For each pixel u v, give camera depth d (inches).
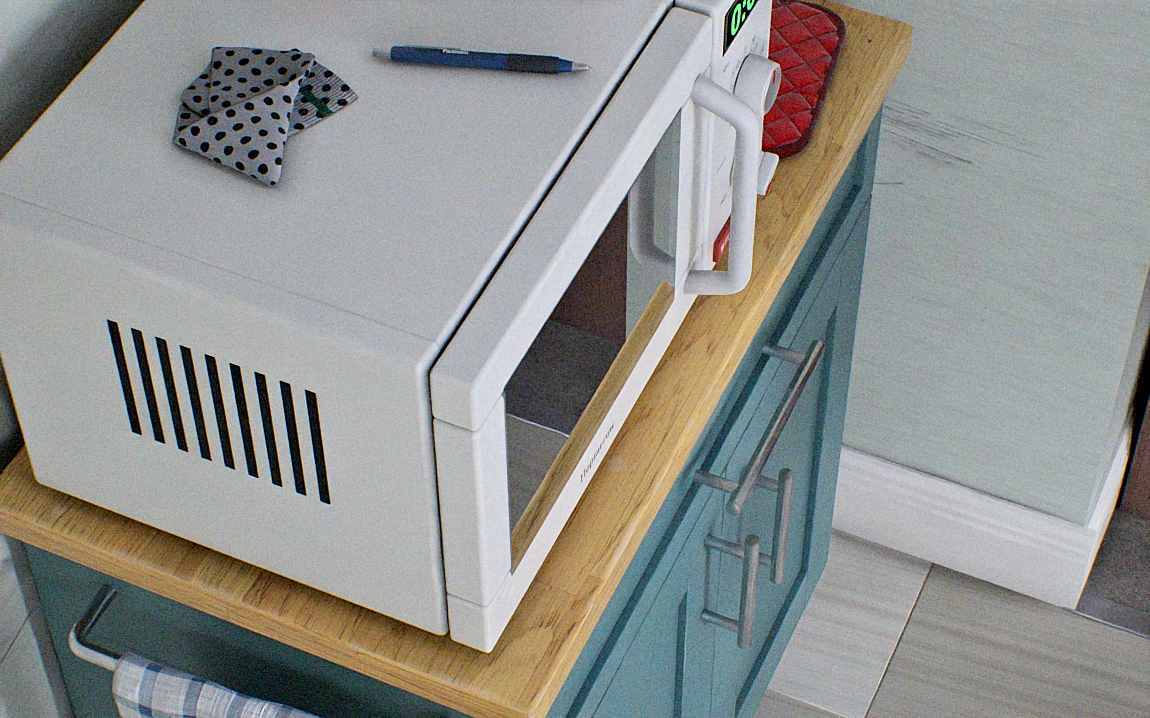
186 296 53.52
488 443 53.40
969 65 81.60
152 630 66.52
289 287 53.28
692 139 61.40
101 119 57.06
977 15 79.93
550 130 56.76
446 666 59.40
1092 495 95.00
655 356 64.80
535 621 60.32
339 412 54.16
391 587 58.59
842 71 74.53
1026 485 95.61
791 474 73.68
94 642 68.60
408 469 54.59
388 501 55.90
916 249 88.92
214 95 56.72
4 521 63.16
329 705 65.15
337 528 57.73
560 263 54.21
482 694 58.89
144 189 55.42
